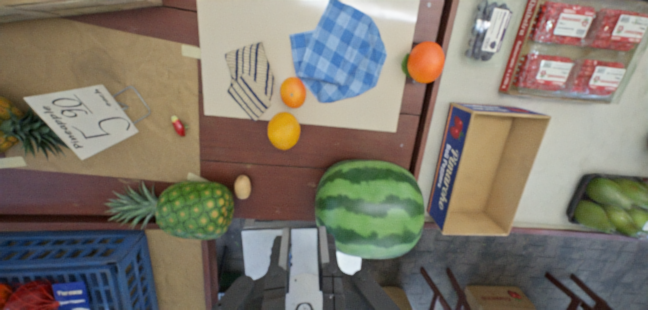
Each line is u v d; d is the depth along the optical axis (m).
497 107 0.621
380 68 0.571
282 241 0.174
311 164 0.639
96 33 0.501
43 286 0.541
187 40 0.520
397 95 0.601
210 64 0.537
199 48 0.526
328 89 0.576
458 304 1.877
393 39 0.558
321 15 0.528
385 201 0.490
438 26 0.562
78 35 0.500
